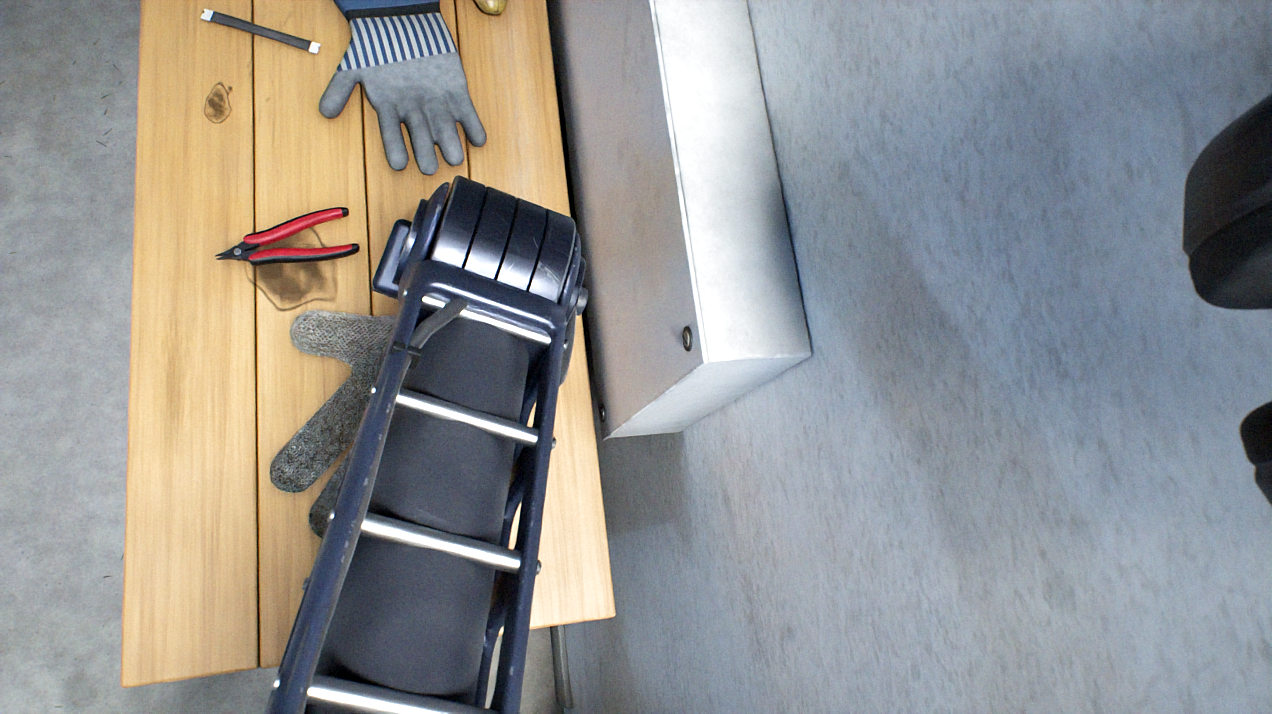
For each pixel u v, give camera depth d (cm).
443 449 33.1
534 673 159.1
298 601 71.3
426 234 40.7
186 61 81.8
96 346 155.1
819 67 58.2
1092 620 37.8
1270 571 30.0
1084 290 37.3
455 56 87.0
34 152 161.8
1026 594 41.6
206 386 74.1
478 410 35.0
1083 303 37.4
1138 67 34.2
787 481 65.8
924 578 49.5
